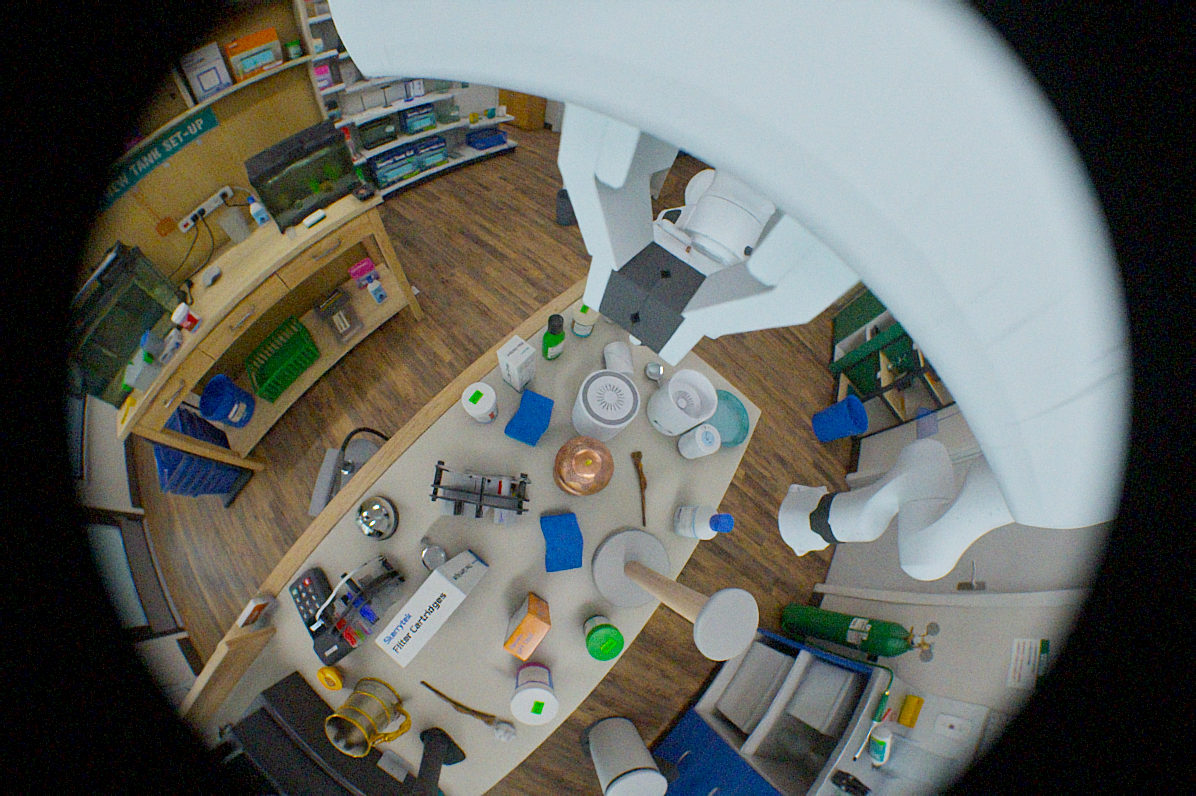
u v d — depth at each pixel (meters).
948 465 0.254
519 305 1.740
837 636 0.822
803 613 1.097
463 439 0.499
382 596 0.289
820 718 0.463
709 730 0.681
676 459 0.576
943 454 0.268
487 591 0.396
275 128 0.458
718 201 0.243
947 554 0.190
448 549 0.411
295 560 0.309
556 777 0.633
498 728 0.269
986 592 0.384
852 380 2.106
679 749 0.668
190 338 0.386
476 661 0.334
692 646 1.093
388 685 0.264
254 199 0.523
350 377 1.294
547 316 0.657
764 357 2.048
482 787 0.197
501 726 0.270
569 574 0.440
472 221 2.010
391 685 0.267
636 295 0.057
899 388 1.550
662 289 0.056
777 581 1.319
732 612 0.194
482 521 0.447
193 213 0.340
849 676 0.525
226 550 0.654
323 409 1.179
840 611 1.037
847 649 0.814
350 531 0.372
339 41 0.642
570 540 0.443
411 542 0.399
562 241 2.094
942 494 0.239
